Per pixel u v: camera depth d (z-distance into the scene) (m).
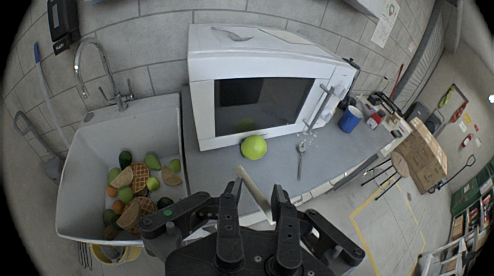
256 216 0.642
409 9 0.548
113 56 0.382
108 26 0.290
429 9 0.507
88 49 0.294
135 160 0.663
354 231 1.059
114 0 0.235
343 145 0.523
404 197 1.341
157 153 0.696
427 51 1.021
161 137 0.639
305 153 0.467
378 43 0.800
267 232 0.078
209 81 0.253
